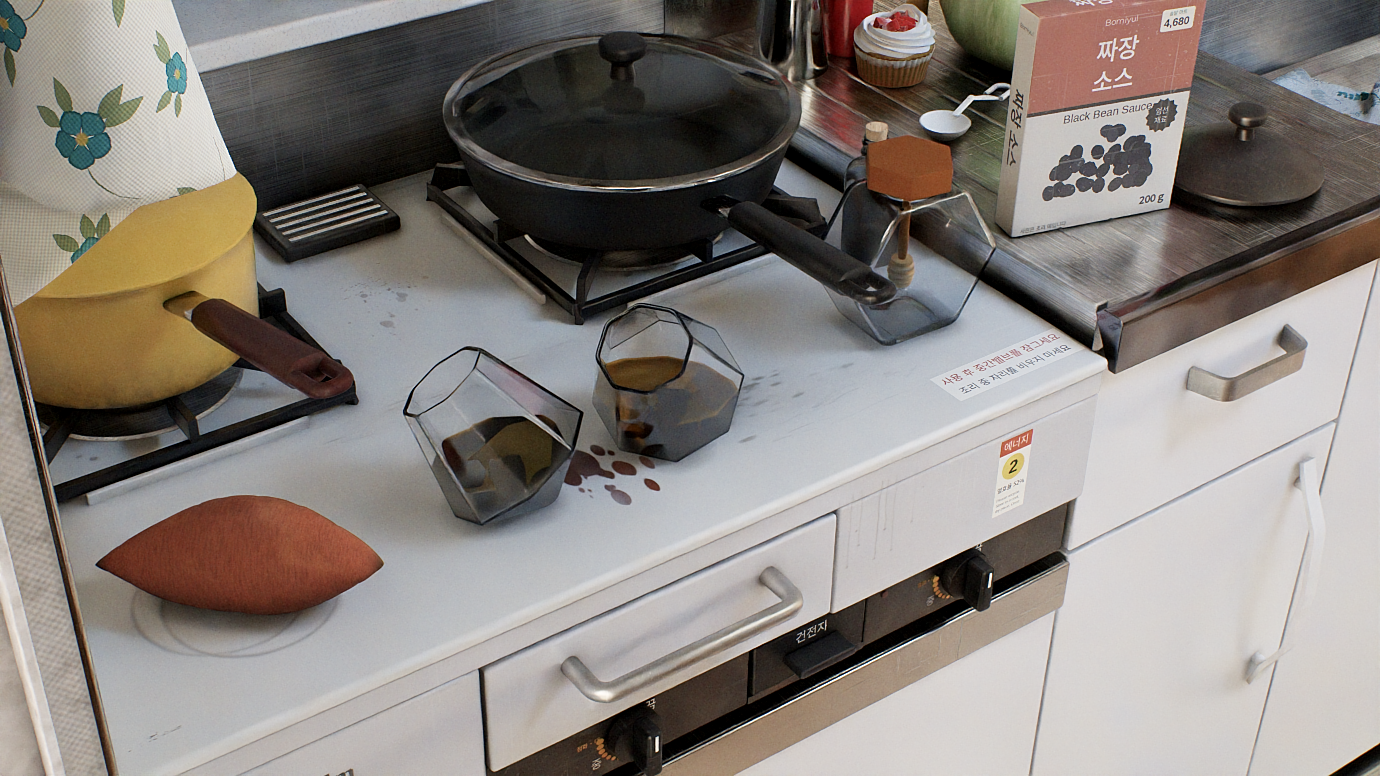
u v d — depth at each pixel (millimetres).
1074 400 1221
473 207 1377
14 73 589
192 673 961
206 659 970
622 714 1119
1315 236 1300
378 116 1427
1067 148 1279
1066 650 1395
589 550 1047
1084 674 1429
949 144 1424
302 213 1339
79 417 1113
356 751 982
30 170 600
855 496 1131
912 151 1185
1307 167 1357
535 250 1325
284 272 1296
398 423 1147
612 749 1119
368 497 1085
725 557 1086
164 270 1063
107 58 582
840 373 1199
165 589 974
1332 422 1475
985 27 1484
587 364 1204
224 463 1111
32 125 593
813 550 1129
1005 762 1423
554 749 1097
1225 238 1308
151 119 600
